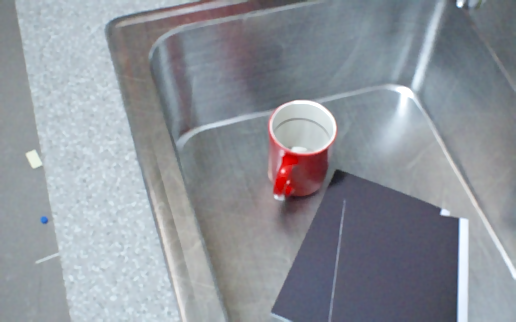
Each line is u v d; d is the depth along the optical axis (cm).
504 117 81.0
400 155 93.7
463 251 84.4
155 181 69.8
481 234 87.3
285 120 87.9
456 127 91.2
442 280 82.1
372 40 93.0
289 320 79.7
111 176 70.4
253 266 84.1
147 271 64.8
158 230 66.9
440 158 93.6
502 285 83.6
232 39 85.4
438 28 90.4
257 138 94.6
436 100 94.7
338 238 85.7
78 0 84.1
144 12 82.8
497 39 82.0
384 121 96.8
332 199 88.8
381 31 92.3
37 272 163.3
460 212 89.0
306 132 90.4
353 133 95.5
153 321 62.2
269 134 83.5
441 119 94.4
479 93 84.8
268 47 88.2
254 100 94.8
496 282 83.8
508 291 83.2
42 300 159.5
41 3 83.7
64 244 66.1
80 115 74.6
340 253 83.9
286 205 88.9
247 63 89.2
